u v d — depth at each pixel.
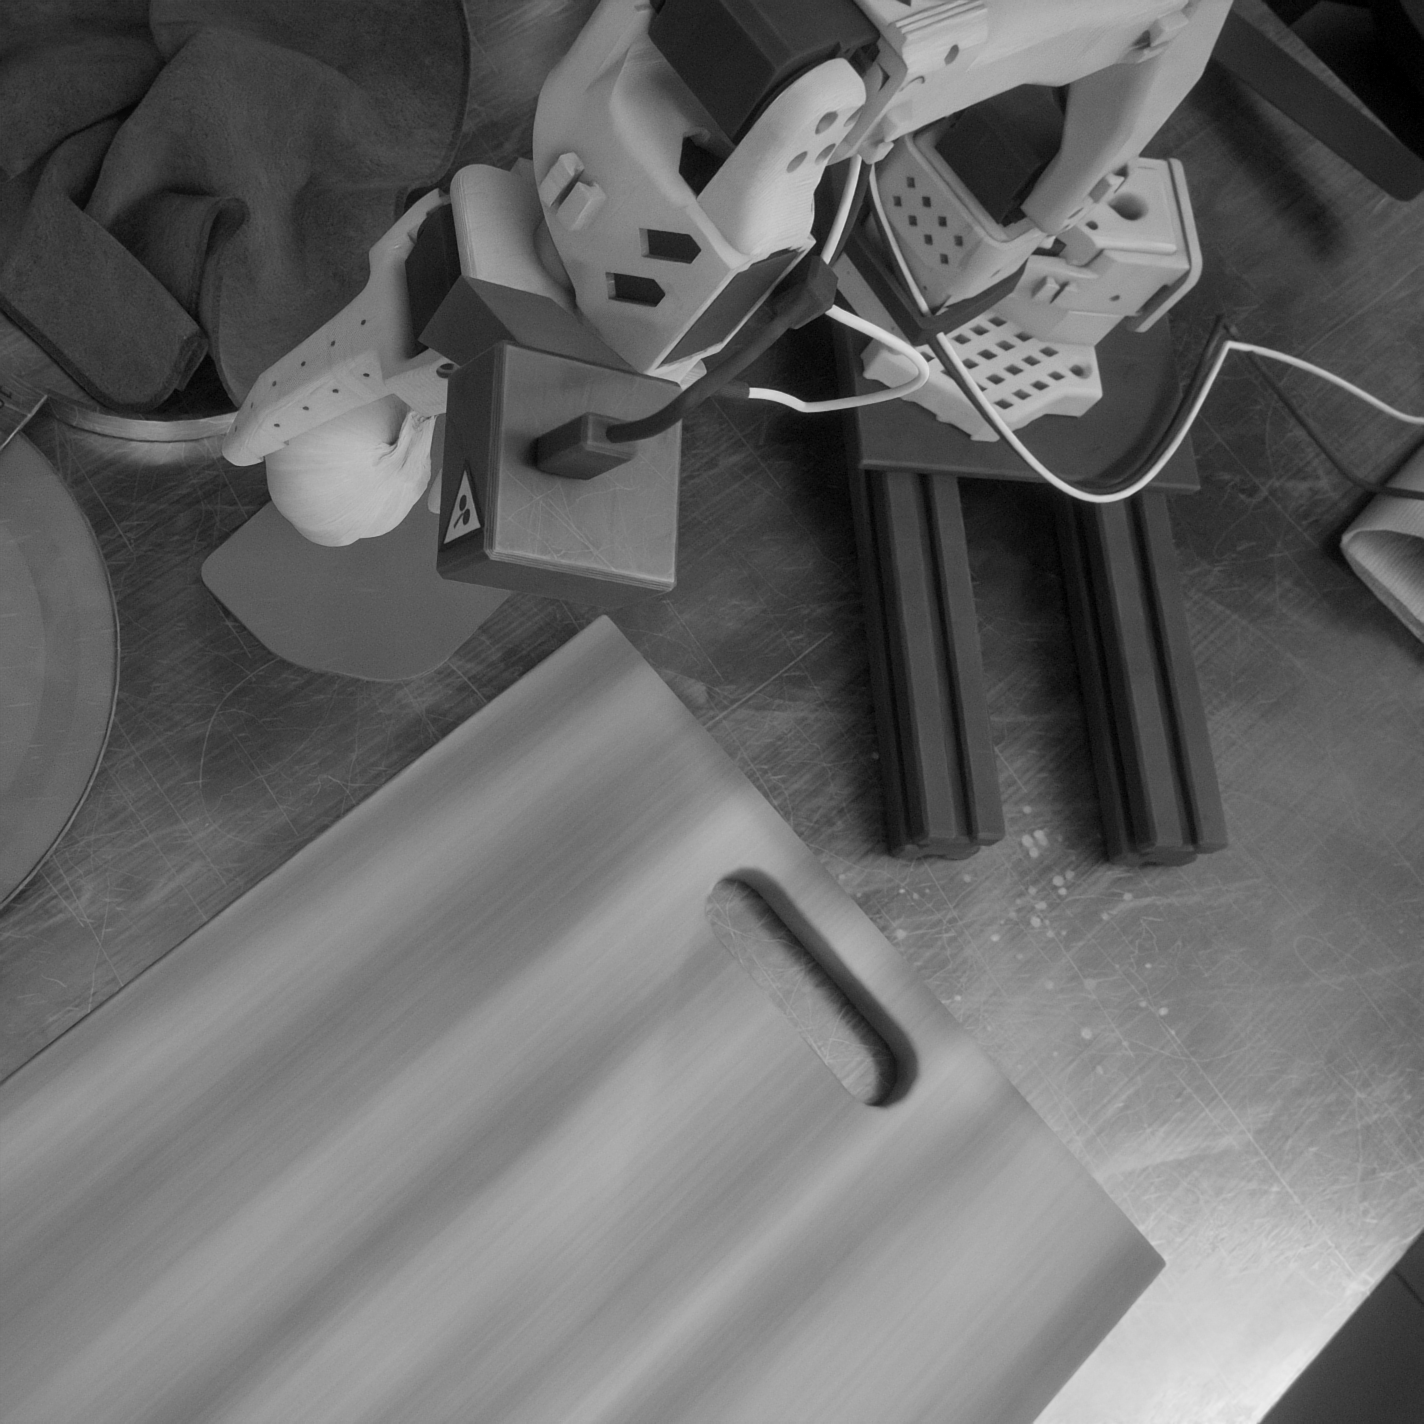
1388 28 0.871
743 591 0.629
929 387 0.616
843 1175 0.540
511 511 0.312
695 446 0.648
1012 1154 0.553
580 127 0.359
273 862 0.560
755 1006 0.554
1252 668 0.659
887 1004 0.563
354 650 0.590
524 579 0.324
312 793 0.571
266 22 0.679
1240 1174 0.584
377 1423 0.489
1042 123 0.516
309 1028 0.525
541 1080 0.533
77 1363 0.480
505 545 0.310
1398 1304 1.484
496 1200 0.517
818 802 0.604
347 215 0.628
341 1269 0.502
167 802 0.561
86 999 0.534
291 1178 0.509
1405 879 0.638
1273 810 0.638
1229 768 0.641
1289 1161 0.589
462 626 0.601
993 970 0.594
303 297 0.636
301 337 0.622
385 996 0.533
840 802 0.606
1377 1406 1.449
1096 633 0.637
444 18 0.666
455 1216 0.514
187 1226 0.499
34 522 0.577
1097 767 0.626
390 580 0.602
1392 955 0.625
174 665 0.578
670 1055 0.543
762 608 0.628
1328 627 0.672
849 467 0.653
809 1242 0.530
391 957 0.538
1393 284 0.744
